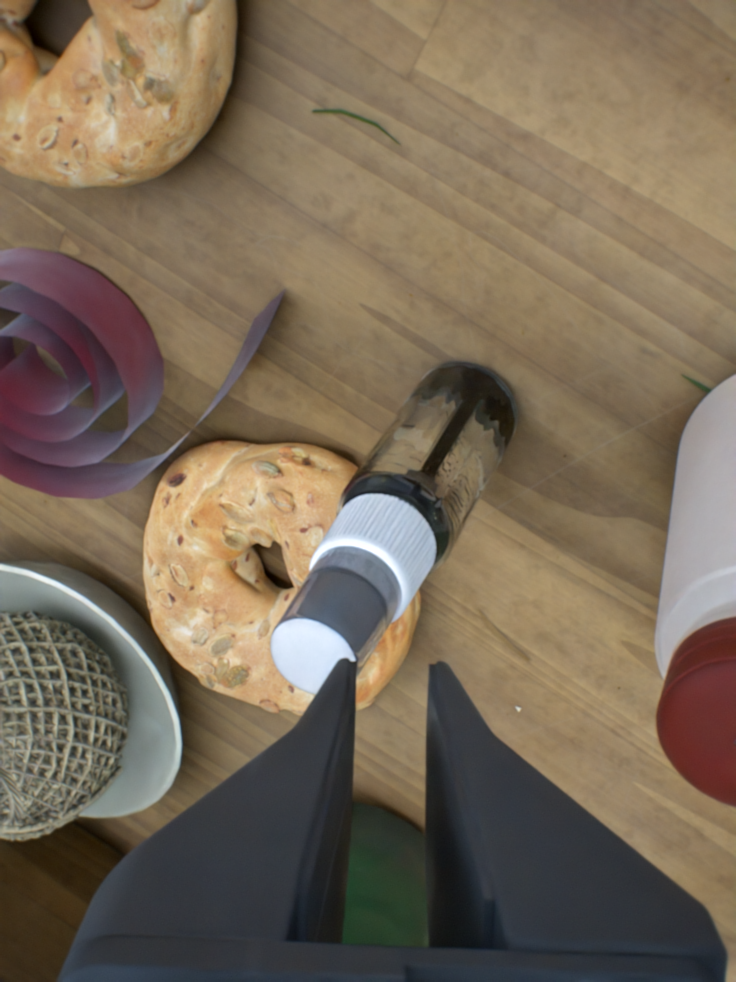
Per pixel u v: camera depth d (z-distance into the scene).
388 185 0.342
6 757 0.416
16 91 0.339
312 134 0.343
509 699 0.417
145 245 0.378
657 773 0.411
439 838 0.172
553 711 0.413
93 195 0.376
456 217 0.340
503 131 0.325
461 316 0.354
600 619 0.389
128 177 0.340
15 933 0.486
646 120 0.311
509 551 0.388
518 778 0.157
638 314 0.336
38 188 0.381
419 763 0.445
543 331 0.348
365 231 0.351
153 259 0.380
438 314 0.356
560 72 0.312
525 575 0.390
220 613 0.406
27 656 0.428
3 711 0.416
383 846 0.438
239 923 0.124
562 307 0.343
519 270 0.342
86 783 0.434
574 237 0.332
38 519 0.450
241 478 0.381
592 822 0.147
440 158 0.334
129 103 0.322
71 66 0.330
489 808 0.149
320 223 0.355
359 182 0.345
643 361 0.343
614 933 0.124
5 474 0.413
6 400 0.405
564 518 0.376
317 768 0.158
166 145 0.330
